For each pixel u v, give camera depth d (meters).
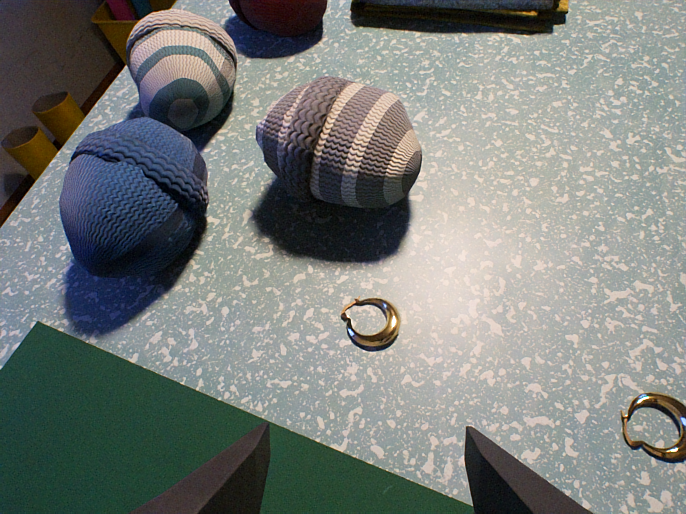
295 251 0.235
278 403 0.193
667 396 0.174
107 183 0.194
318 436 0.184
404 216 0.240
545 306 0.204
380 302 0.211
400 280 0.219
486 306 0.207
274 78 0.317
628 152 0.247
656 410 0.175
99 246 0.196
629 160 0.244
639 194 0.231
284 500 0.171
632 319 0.196
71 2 1.584
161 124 0.225
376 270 0.224
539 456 0.171
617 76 0.281
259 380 0.200
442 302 0.211
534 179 0.244
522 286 0.210
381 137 0.201
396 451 0.178
